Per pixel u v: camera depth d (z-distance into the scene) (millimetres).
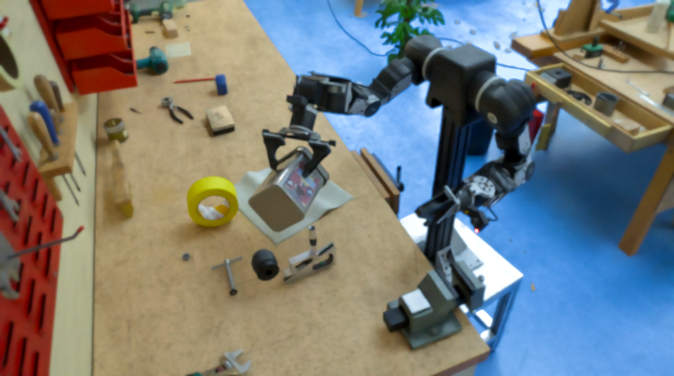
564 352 1851
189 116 1591
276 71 1847
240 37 2123
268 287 1036
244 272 1070
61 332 804
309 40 4285
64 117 1046
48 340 705
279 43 4251
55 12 1208
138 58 1982
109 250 1132
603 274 2144
